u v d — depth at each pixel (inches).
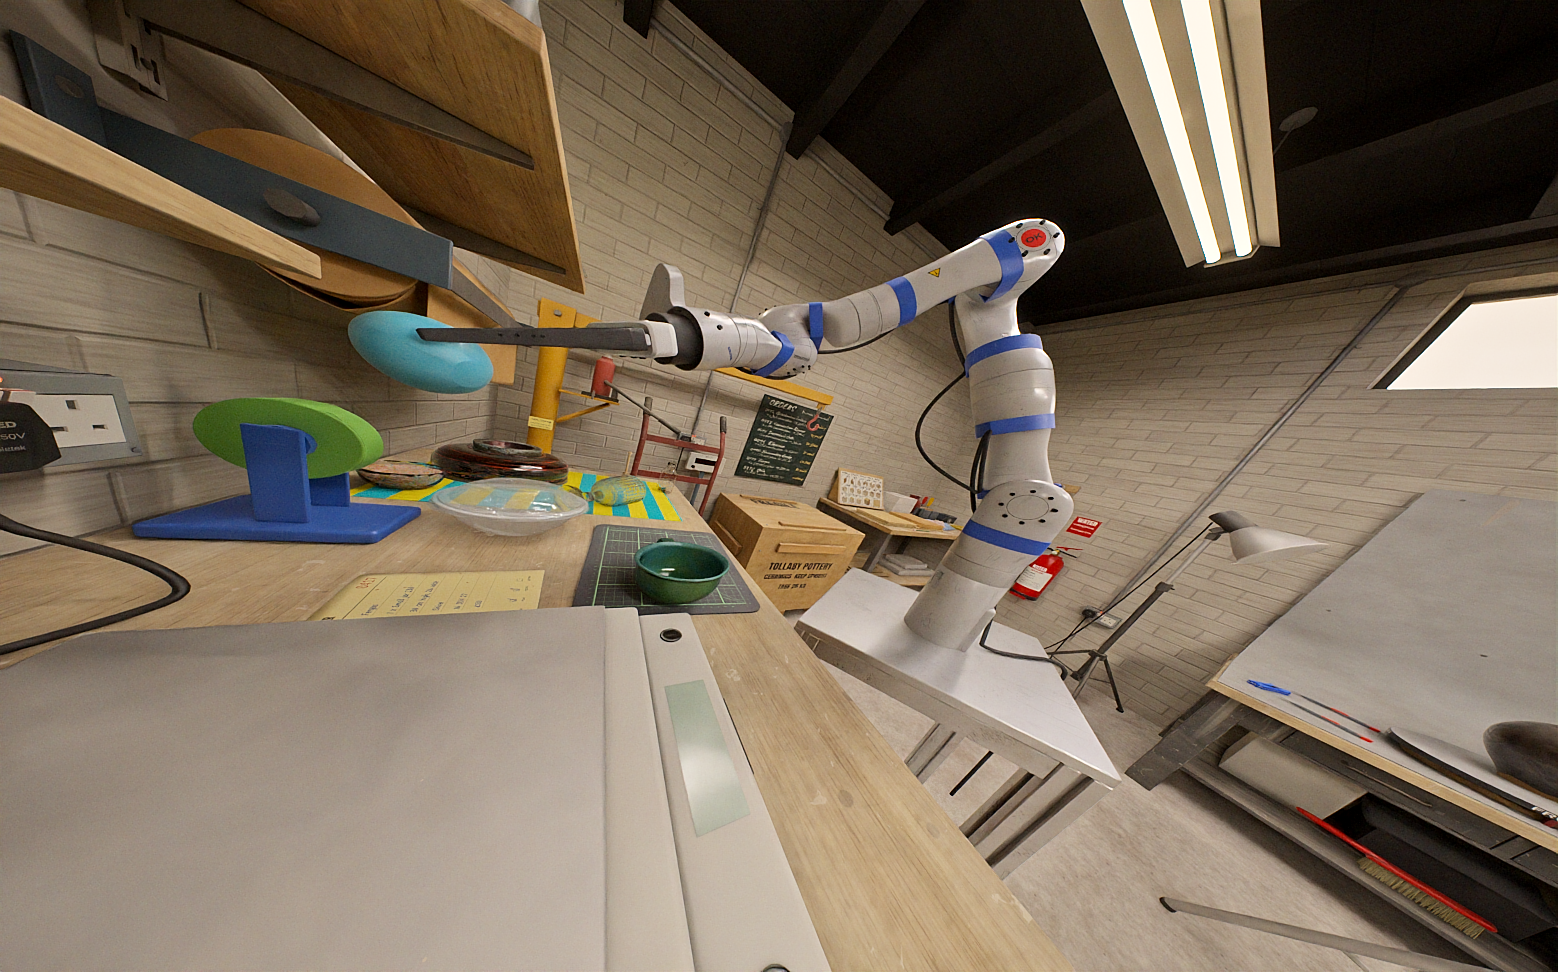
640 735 7.39
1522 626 39.55
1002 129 44.77
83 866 3.94
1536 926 31.36
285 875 4.23
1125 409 74.01
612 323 11.02
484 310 17.59
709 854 5.98
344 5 9.20
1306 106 35.66
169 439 12.69
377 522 14.94
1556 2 26.31
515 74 10.04
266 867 4.25
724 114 46.45
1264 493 56.96
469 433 42.56
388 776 5.45
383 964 3.78
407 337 7.29
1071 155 46.22
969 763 43.57
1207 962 28.79
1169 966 27.92
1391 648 45.49
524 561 15.87
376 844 4.67
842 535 63.16
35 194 5.89
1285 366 57.46
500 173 15.16
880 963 5.78
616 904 4.81
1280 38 31.46
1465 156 36.60
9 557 9.64
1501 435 42.82
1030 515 15.32
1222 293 64.69
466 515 19.29
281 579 11.16
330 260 12.51
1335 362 53.03
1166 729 58.77
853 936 6.03
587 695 7.79
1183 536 63.68
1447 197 40.70
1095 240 53.93
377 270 13.08
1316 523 52.46
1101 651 61.97
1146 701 63.88
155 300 11.52
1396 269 50.67
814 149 52.69
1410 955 22.05
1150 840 38.86
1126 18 25.93
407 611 11.07
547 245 21.72
